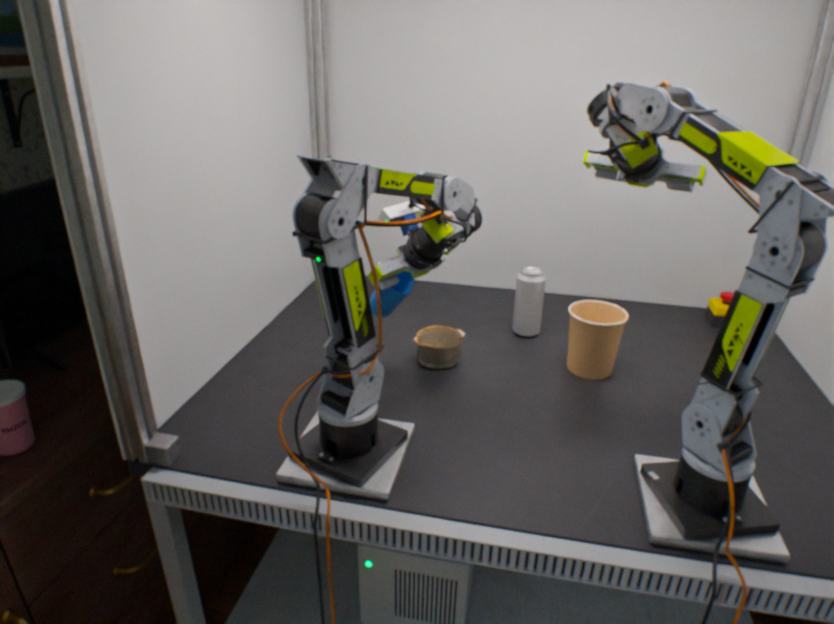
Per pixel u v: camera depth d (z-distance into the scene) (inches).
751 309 26.43
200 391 43.01
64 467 37.62
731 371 27.94
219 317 45.12
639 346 51.03
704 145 26.92
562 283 61.52
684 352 50.10
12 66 43.35
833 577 27.98
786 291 25.05
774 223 24.74
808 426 40.00
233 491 33.40
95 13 29.33
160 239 36.84
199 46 38.66
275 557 56.97
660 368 47.43
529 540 30.39
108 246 30.46
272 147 51.05
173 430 38.48
